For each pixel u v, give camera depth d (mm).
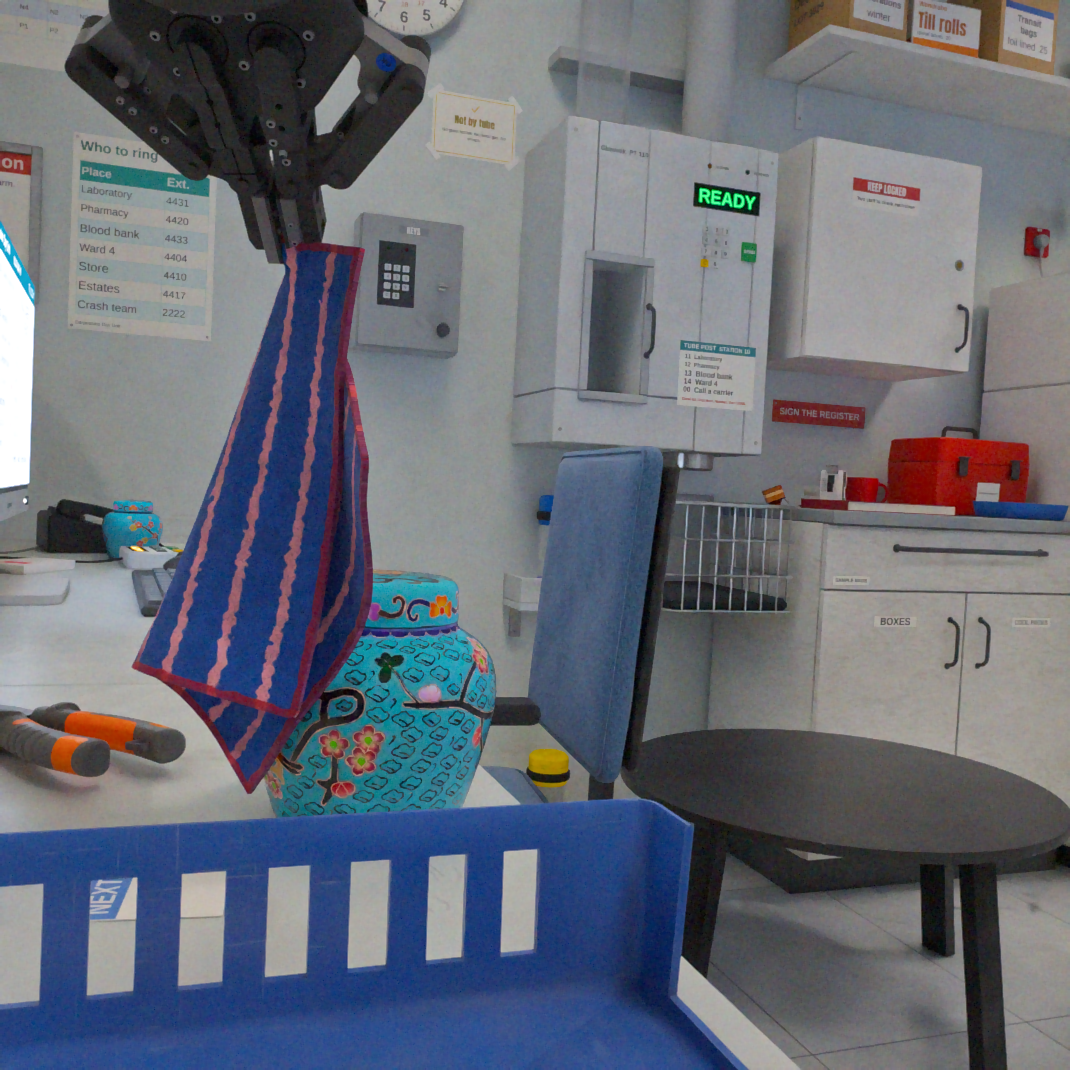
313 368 425
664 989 325
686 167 2410
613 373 2531
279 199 407
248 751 471
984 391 3095
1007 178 3079
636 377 2405
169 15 344
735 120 2777
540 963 334
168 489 2363
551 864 335
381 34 358
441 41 2508
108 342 2305
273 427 437
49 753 532
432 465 2560
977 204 2697
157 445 2350
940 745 2492
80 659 896
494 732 2652
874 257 2604
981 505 2624
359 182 2464
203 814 508
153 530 1880
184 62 348
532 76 2587
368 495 2513
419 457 2548
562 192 2325
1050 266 3149
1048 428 2816
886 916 2347
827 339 2573
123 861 293
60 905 288
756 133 2799
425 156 2511
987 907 1700
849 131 2893
